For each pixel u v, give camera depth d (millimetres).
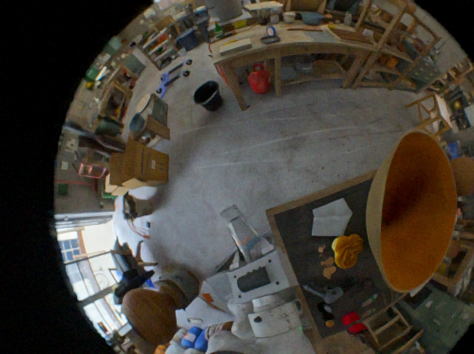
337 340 883
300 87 1346
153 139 1180
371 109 1344
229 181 1303
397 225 484
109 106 876
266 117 1329
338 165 1314
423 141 290
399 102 1360
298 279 519
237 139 1319
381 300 513
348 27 626
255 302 191
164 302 635
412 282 266
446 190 300
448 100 1378
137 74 1270
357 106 1343
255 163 1310
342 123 1331
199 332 1124
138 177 829
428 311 516
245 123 1326
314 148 1318
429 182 373
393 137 1333
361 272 521
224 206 1294
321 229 511
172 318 575
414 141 301
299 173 1309
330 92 1347
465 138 668
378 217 251
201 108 1334
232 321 1205
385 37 431
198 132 1322
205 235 1282
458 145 758
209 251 1276
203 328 1222
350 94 1349
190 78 1358
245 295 211
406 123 1346
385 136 1332
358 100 1347
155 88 1361
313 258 523
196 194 1297
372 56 738
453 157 882
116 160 706
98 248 1214
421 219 411
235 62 689
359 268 521
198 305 1243
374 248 281
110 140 593
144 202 1144
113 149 666
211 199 1296
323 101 1341
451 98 1205
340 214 524
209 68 1363
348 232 528
